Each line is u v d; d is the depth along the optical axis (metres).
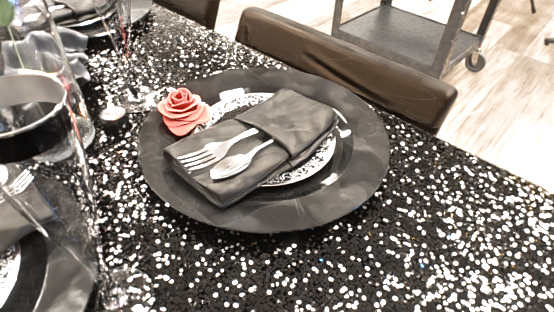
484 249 0.399
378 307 0.348
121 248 0.383
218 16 2.625
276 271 0.371
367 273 0.373
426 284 0.367
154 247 0.386
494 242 0.407
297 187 0.448
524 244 0.406
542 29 2.703
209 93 0.568
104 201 0.428
